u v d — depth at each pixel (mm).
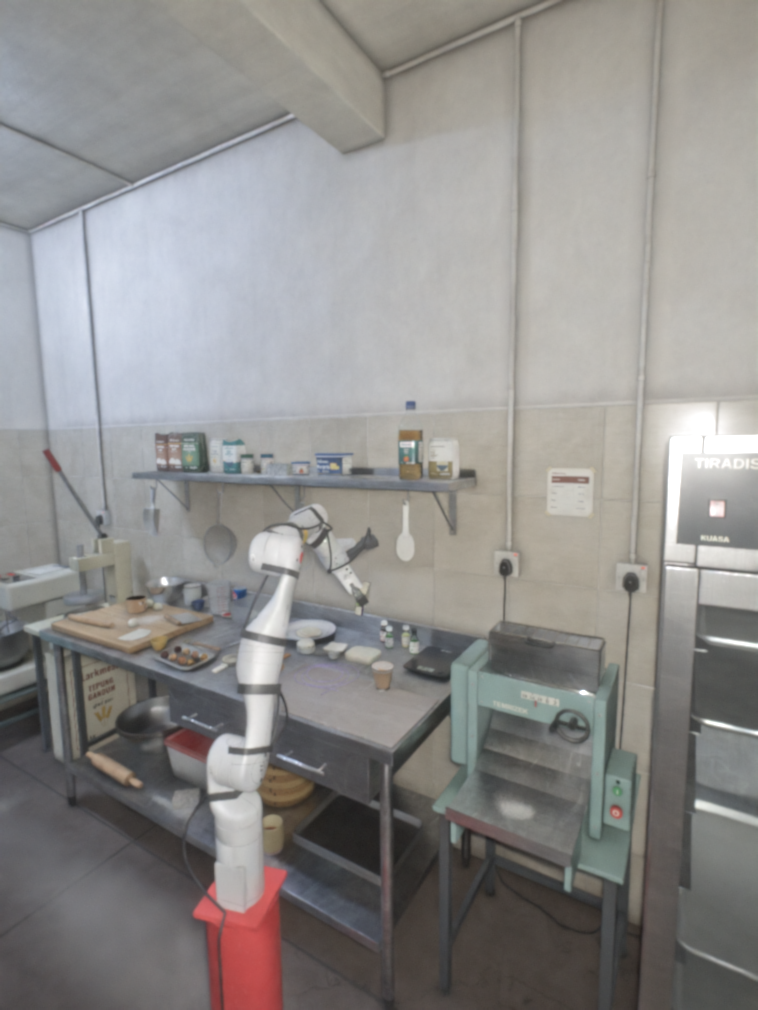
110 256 2879
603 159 1579
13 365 3231
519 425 1795
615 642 1710
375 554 2168
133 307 2823
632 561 1636
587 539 1720
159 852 2118
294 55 1514
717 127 1427
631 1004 1526
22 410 3288
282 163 2202
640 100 1513
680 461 946
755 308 1428
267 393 2389
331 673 1810
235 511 2576
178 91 1988
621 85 1534
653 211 1527
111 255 2873
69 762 2366
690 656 973
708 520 932
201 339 2576
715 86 1420
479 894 1903
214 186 2418
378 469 2109
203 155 2400
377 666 1679
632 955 1671
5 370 3195
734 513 911
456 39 1748
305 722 1503
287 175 2195
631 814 1343
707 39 1418
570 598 1770
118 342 2927
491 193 1764
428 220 1892
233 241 2394
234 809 1012
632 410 1608
